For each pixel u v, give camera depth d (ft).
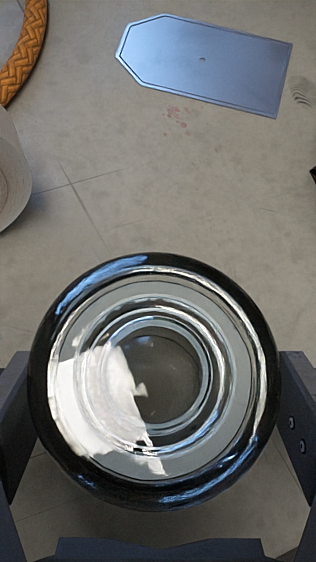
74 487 0.595
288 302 0.678
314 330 0.667
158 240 0.701
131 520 0.586
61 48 0.803
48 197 0.717
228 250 0.700
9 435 0.338
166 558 0.217
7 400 0.345
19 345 0.647
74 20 0.822
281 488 0.602
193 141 0.755
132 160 0.741
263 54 0.810
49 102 0.769
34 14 0.775
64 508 0.587
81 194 0.720
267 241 0.706
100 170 0.734
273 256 0.699
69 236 0.698
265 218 0.718
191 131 0.761
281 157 0.751
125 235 0.702
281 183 0.737
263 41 0.819
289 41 0.823
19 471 0.362
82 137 0.751
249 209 0.722
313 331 0.666
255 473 0.607
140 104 0.773
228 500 0.596
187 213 0.716
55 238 0.697
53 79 0.783
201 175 0.737
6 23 0.815
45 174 0.729
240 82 0.790
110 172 0.733
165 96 0.780
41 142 0.746
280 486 0.603
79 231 0.701
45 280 0.677
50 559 0.218
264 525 0.589
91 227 0.704
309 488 0.337
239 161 0.747
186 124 0.765
